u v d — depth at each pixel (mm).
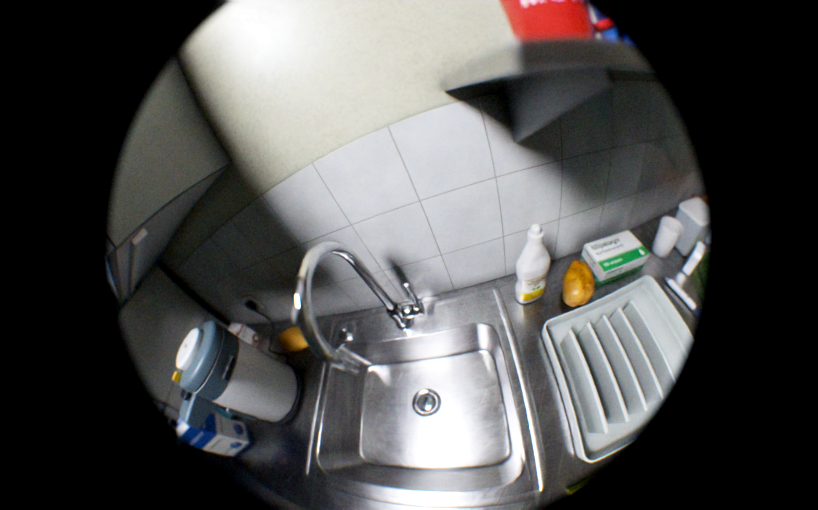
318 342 209
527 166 320
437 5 161
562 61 56
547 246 445
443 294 553
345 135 297
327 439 338
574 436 168
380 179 345
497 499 141
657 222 356
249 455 275
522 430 231
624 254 324
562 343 303
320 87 242
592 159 293
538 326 376
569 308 367
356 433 426
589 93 96
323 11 159
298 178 337
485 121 275
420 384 520
